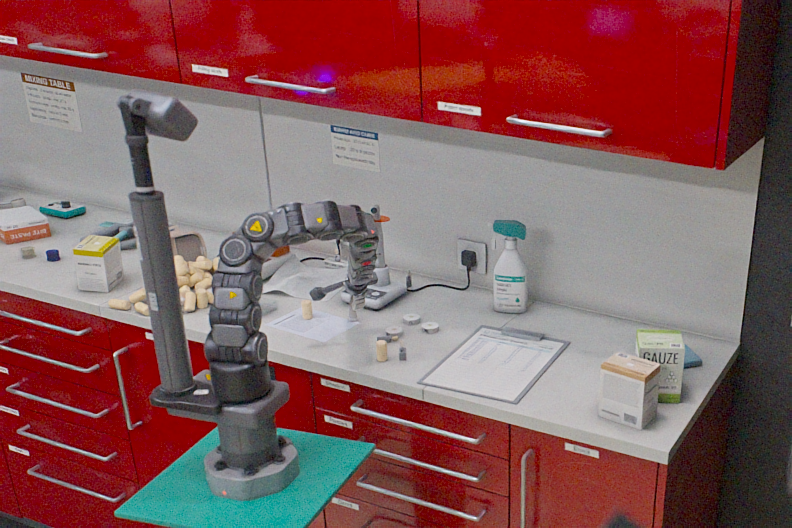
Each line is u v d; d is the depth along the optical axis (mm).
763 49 1856
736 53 1664
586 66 1772
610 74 1761
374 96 1965
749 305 2214
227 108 2534
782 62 1972
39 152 2857
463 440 1929
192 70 2110
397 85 1935
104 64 2196
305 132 2472
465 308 2332
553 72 1801
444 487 2051
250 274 1621
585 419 1877
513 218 2345
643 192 2192
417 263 2506
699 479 2137
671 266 2240
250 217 1633
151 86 2599
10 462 2613
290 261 2470
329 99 2008
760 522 2441
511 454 1946
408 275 2414
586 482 1903
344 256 2586
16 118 2836
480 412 1916
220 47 2058
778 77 1986
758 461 2371
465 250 2409
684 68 1706
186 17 2060
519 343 2164
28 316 2337
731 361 2193
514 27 1794
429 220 2439
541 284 2391
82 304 2229
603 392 1864
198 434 2278
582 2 1727
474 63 1853
